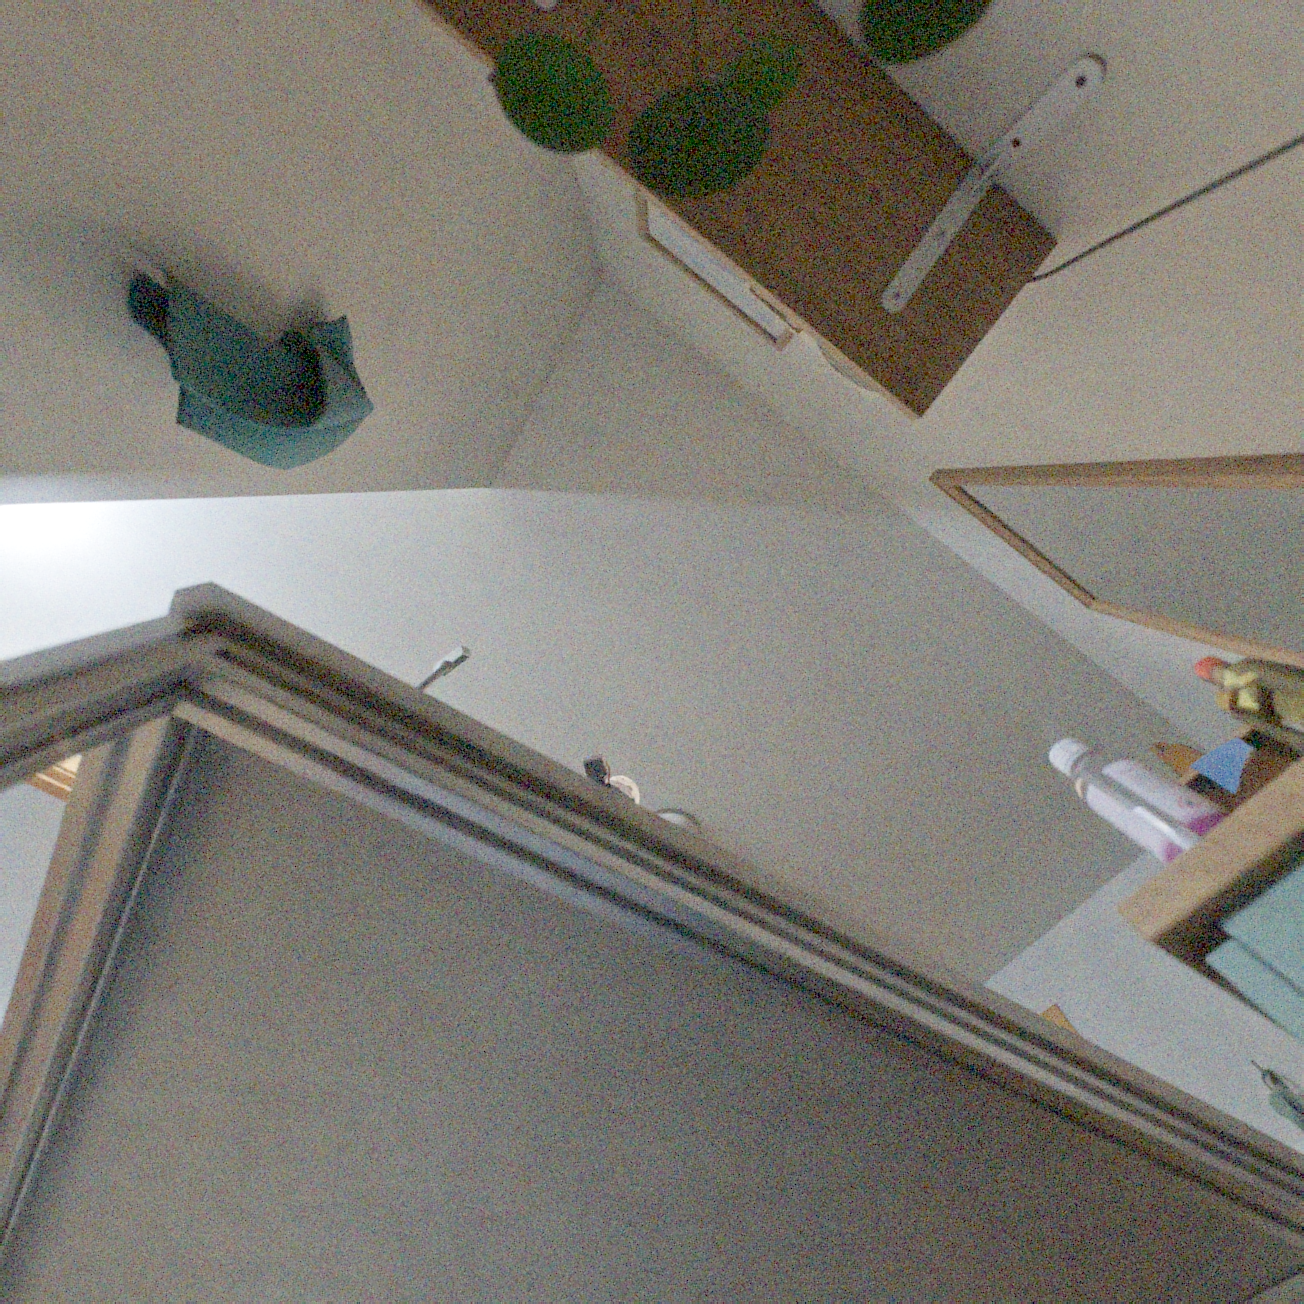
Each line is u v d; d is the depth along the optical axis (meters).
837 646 1.865
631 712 1.955
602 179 0.944
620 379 1.581
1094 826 2.121
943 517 1.474
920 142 0.446
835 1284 0.588
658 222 0.938
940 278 0.479
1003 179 0.450
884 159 0.450
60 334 0.403
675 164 0.237
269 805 0.375
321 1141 0.505
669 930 0.360
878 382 0.507
